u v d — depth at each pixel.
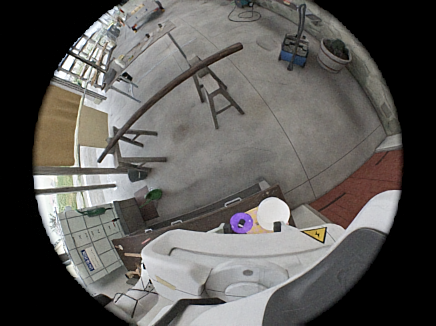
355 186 0.826
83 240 0.810
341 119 1.141
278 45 1.404
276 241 0.091
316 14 0.738
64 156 1.242
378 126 0.891
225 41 1.673
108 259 0.971
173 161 1.791
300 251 0.068
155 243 0.092
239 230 0.624
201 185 1.649
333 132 1.185
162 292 0.062
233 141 1.558
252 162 1.481
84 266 0.608
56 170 0.708
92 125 1.452
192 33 1.915
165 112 1.894
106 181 2.396
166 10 2.547
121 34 3.692
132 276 0.887
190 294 0.055
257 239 0.101
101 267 0.807
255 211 0.616
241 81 1.562
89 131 1.371
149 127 1.981
